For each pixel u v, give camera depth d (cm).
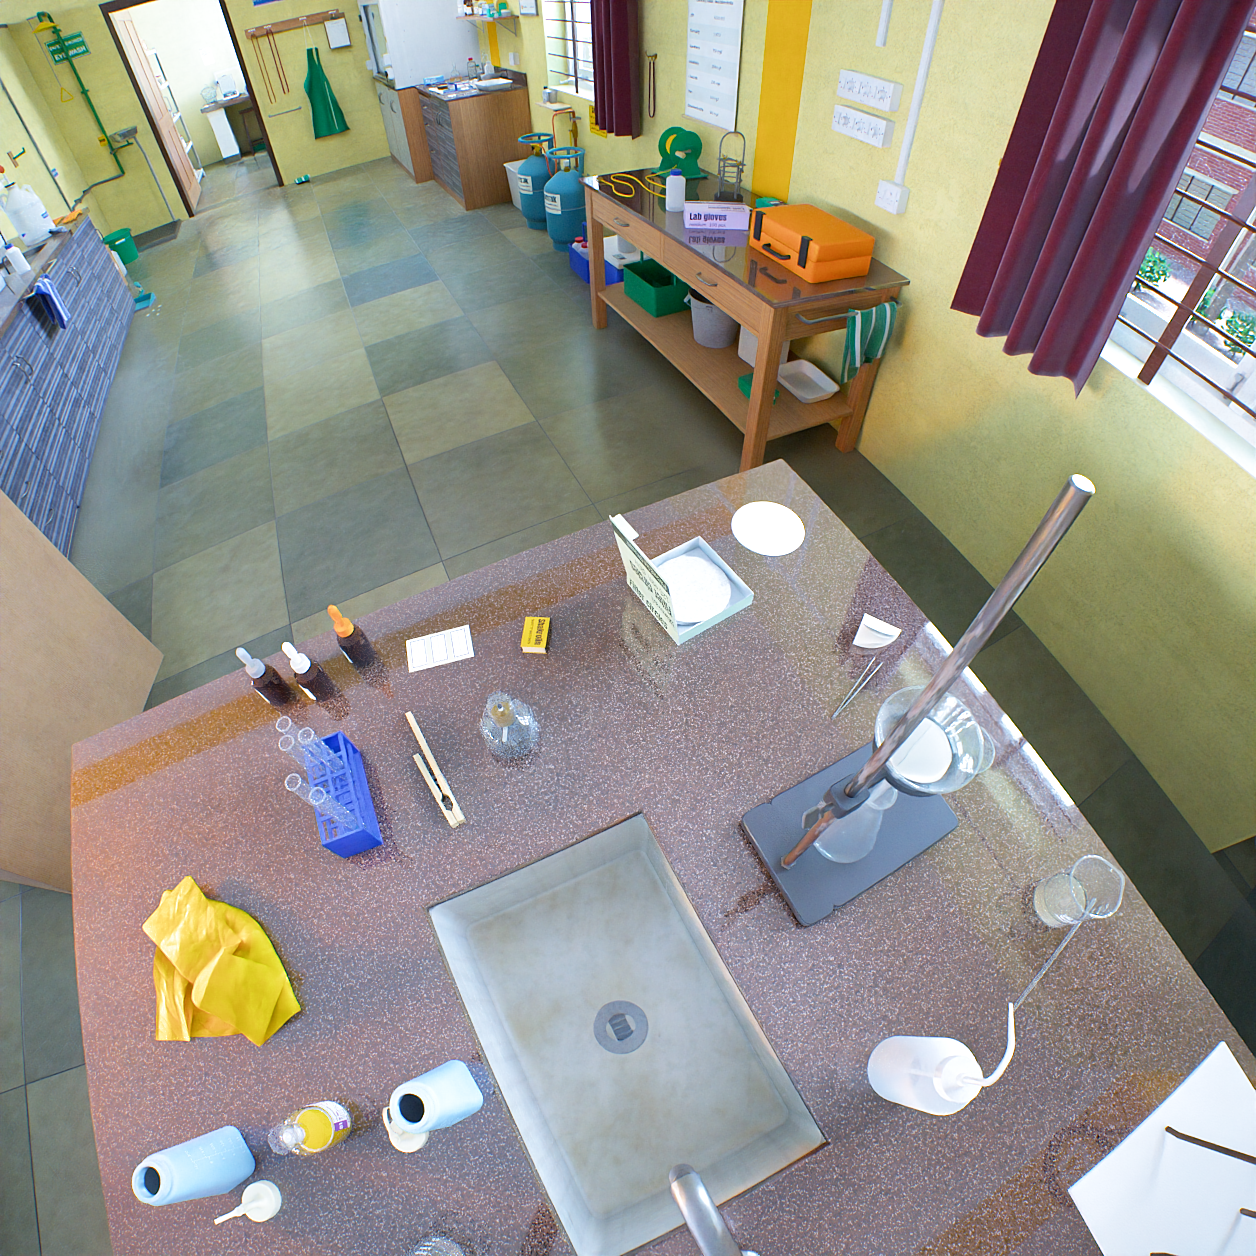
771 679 87.3
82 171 428.8
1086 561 166.4
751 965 65.8
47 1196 100.1
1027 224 125.1
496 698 86.3
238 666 194.9
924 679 86.6
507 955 85.7
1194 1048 54.4
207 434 273.7
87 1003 59.6
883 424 230.0
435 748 82.0
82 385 265.6
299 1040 59.9
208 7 537.4
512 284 345.5
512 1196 51.4
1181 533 133.0
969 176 144.8
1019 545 190.2
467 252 380.2
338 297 352.2
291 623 204.8
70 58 354.9
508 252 376.1
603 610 94.5
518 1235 49.0
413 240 401.8
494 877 72.7
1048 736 175.0
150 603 211.9
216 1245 45.8
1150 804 159.4
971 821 74.2
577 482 240.4
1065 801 74.7
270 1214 47.5
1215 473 118.5
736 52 194.4
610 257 299.5
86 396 267.9
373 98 518.5
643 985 83.3
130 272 438.9
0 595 126.8
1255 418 105.6
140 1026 58.8
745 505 106.7
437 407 272.8
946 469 208.8
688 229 205.0
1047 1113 53.0
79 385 262.1
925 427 209.9
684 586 95.1
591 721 84.2
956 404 191.6
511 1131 55.4
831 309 186.5
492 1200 51.1
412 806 77.3
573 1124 71.8
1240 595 122.1
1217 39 74.3
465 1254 47.7
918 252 175.8
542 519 229.4
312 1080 57.4
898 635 91.1
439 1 376.4
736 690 86.5
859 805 49.2
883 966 64.7
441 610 95.1
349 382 290.4
